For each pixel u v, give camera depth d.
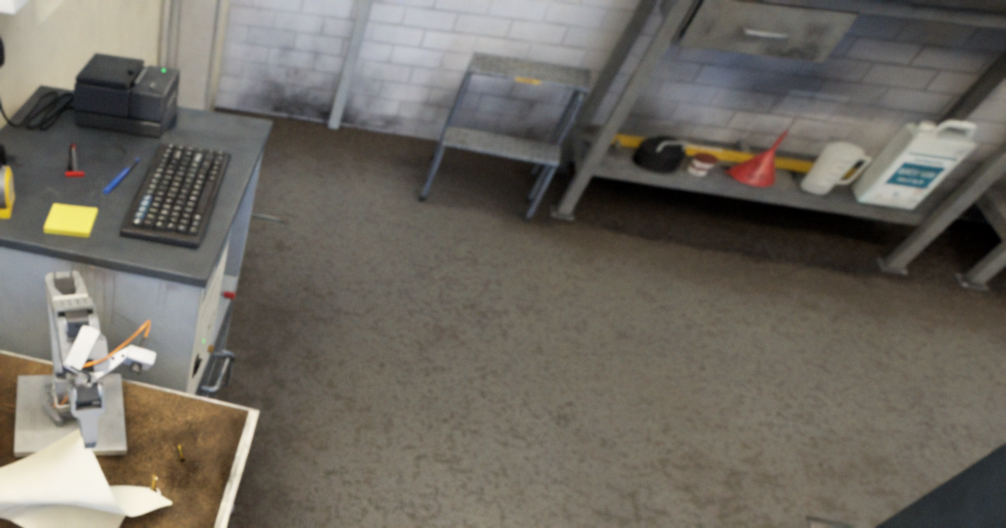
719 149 2.986
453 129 3.039
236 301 2.731
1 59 1.274
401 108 3.443
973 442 2.310
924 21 2.680
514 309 2.710
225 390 2.437
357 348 2.571
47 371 1.268
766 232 3.030
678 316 2.690
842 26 2.390
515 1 3.006
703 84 3.021
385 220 3.072
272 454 2.264
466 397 2.423
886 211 2.774
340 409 2.386
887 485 2.200
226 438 1.173
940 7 2.288
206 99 3.406
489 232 3.021
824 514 2.132
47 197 1.257
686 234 3.019
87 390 0.892
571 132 3.211
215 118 1.438
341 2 3.198
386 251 2.934
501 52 3.154
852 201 2.804
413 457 2.260
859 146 3.016
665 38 2.549
